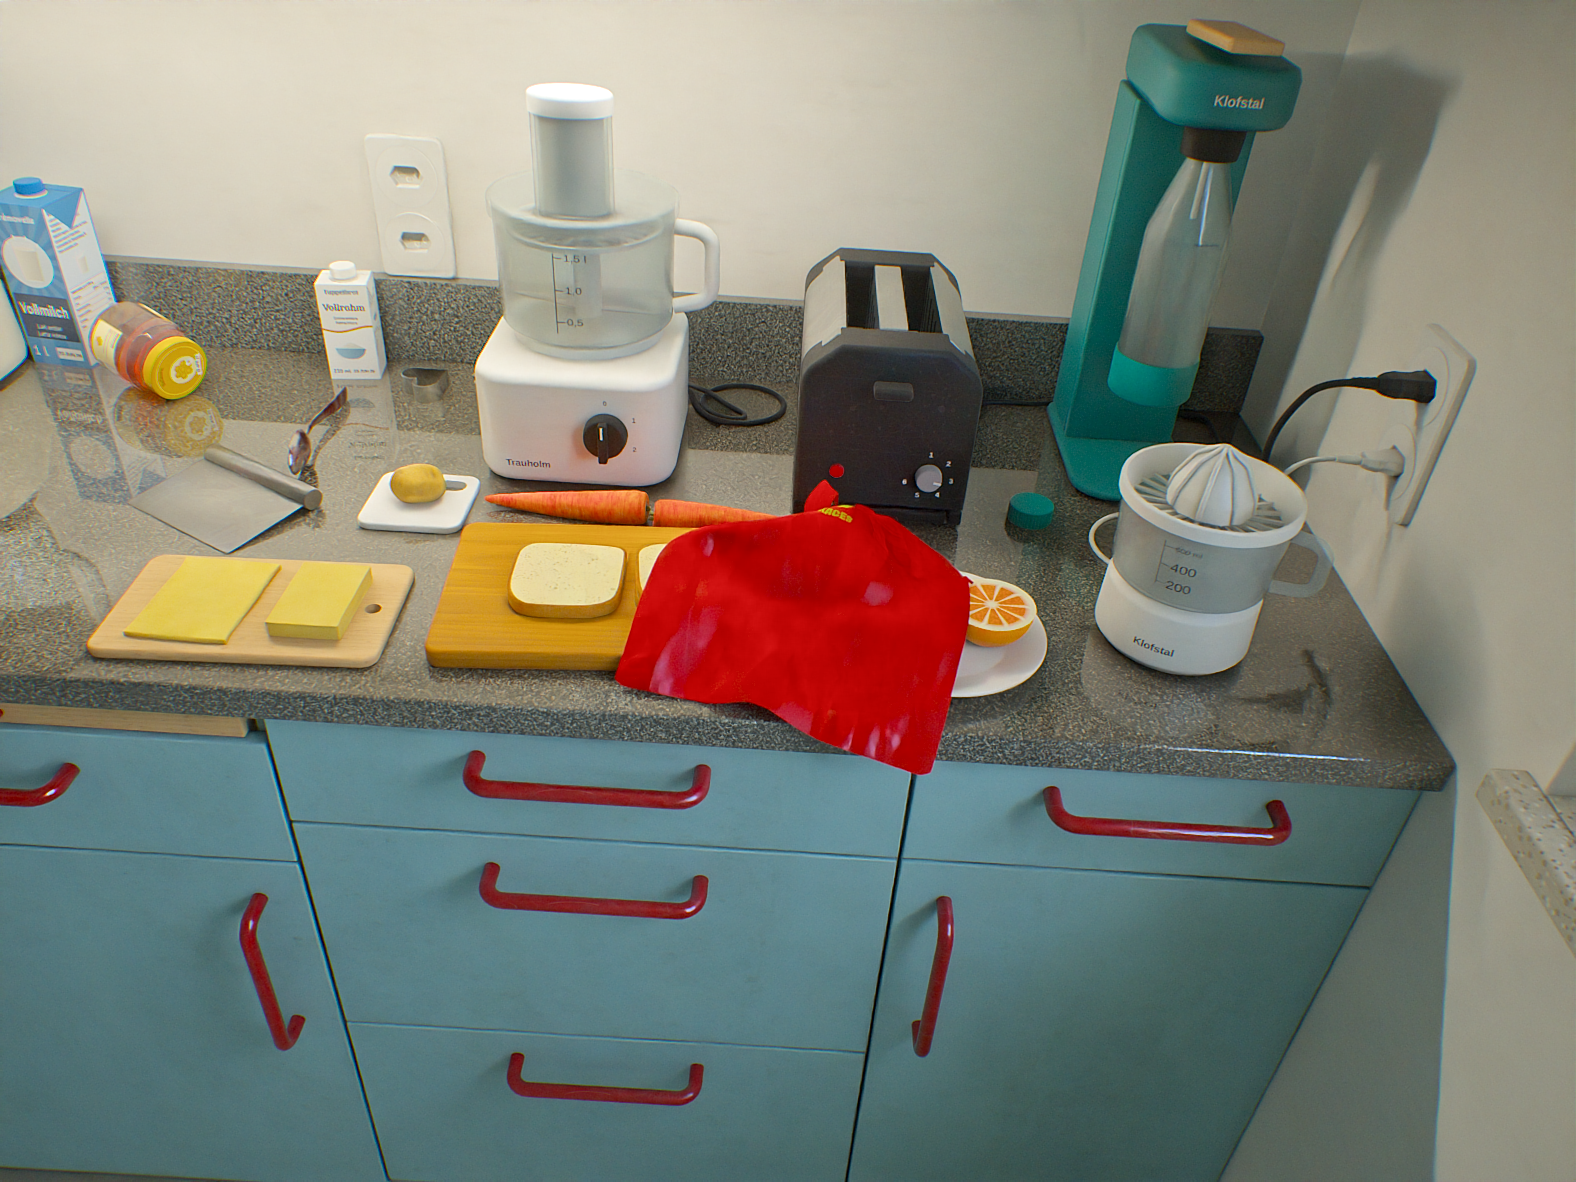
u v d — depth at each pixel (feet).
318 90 4.188
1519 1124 2.767
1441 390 3.236
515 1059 4.092
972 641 3.298
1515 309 2.980
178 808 3.438
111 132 4.295
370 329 4.442
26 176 4.399
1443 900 3.131
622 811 3.390
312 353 4.710
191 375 4.328
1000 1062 4.062
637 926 3.691
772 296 4.586
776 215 4.401
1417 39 3.547
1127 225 3.921
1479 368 3.120
